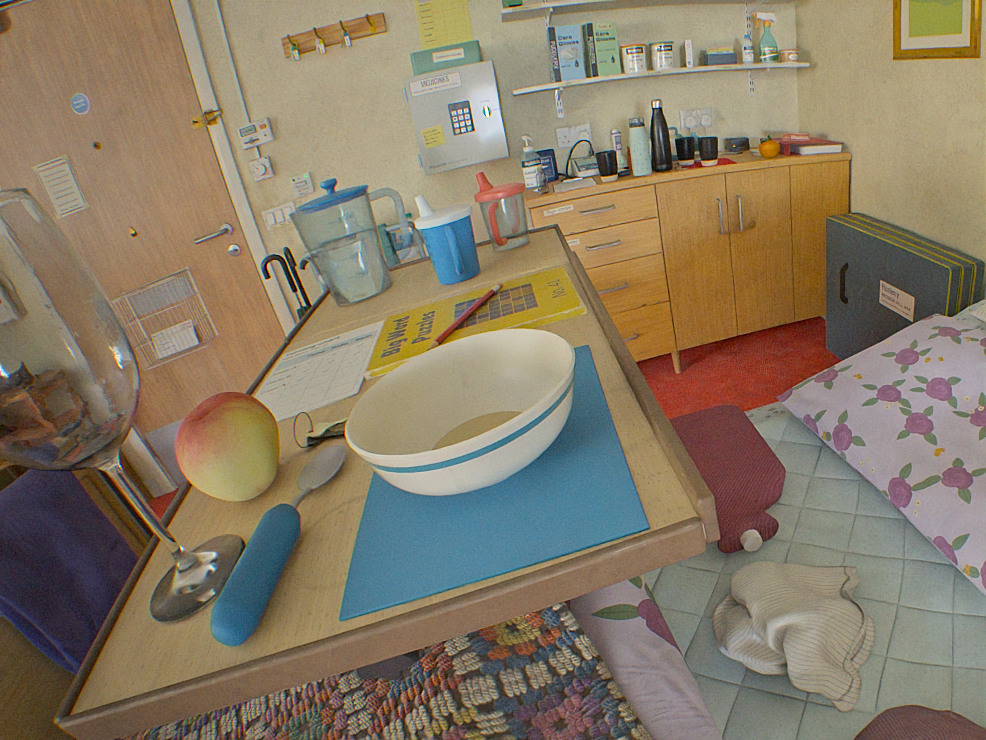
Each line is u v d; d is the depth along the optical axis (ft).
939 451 2.457
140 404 5.061
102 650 0.616
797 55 6.784
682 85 6.916
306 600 0.779
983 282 5.671
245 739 1.078
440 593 0.813
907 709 1.643
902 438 2.550
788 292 7.715
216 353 5.459
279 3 3.979
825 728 1.680
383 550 0.879
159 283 4.406
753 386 7.412
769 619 1.834
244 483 0.932
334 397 1.382
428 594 0.804
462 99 5.112
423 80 4.788
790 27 7.071
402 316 1.842
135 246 4.271
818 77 7.074
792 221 7.161
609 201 5.938
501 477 0.932
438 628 0.784
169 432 5.456
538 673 1.463
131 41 3.248
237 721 1.118
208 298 5.106
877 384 2.844
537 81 6.029
